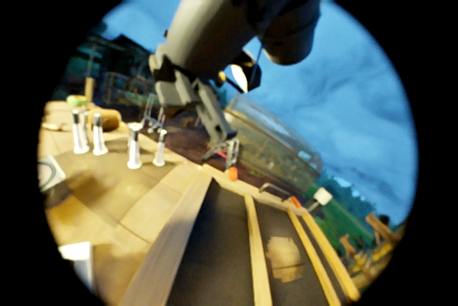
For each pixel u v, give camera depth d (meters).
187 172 0.287
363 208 22.400
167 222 0.096
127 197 0.119
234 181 0.278
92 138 0.136
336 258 0.116
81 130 0.088
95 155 0.118
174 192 0.199
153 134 1.855
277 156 2.997
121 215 0.091
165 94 0.055
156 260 0.054
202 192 0.179
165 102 0.054
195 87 0.064
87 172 0.085
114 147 0.178
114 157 0.158
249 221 0.177
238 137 3.036
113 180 0.121
